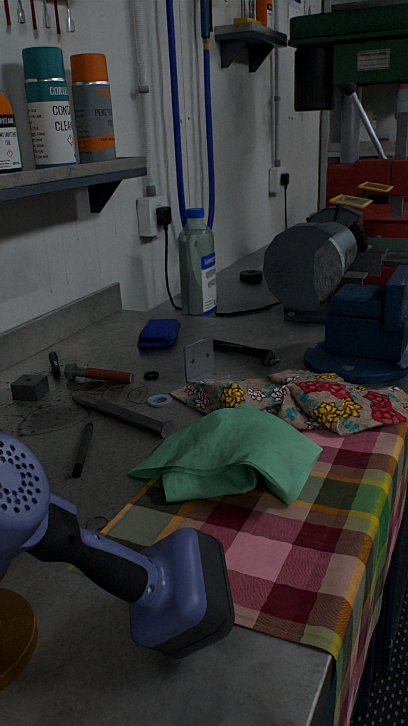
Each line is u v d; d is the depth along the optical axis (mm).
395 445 722
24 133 1000
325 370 922
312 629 464
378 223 2185
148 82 1362
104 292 1274
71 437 787
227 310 1440
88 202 1213
